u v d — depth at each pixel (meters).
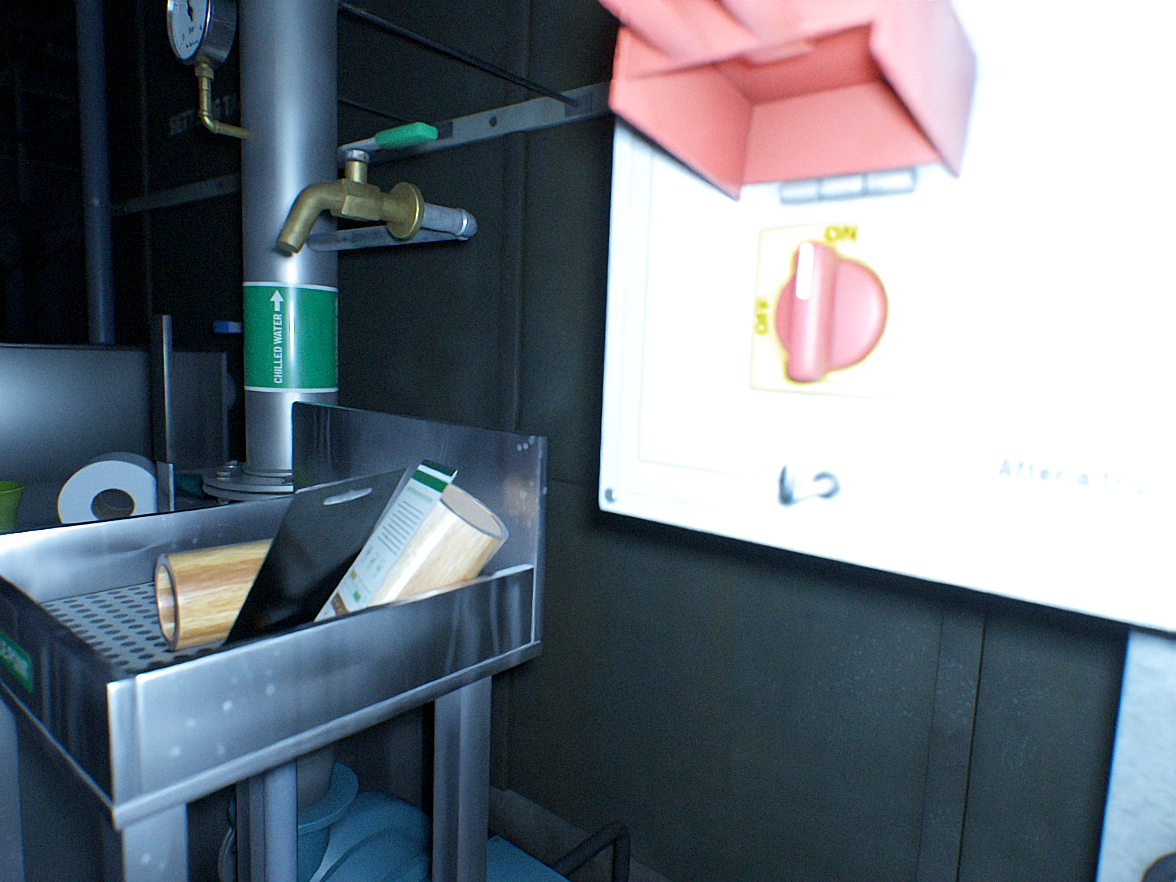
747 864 1.221
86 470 1.160
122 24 2.569
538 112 1.368
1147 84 0.266
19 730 0.994
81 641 0.398
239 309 2.182
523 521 0.578
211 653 0.390
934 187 0.312
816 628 1.117
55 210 5.192
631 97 0.282
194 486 1.606
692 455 0.396
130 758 0.361
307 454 0.772
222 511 0.730
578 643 1.424
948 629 0.981
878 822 1.078
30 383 1.650
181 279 2.414
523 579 0.563
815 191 0.333
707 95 0.322
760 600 1.173
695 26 0.257
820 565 1.106
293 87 0.864
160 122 2.432
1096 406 0.282
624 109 0.280
